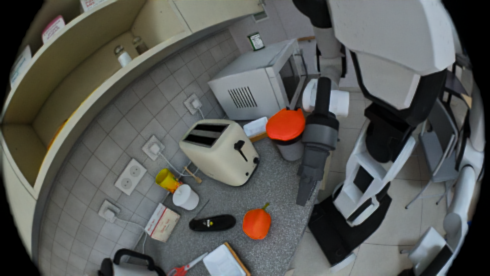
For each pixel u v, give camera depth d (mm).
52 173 160
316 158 300
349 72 1653
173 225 508
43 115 169
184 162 738
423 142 518
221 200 524
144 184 567
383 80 177
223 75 662
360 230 678
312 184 287
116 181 454
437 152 394
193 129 581
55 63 125
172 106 659
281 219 390
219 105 900
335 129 305
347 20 159
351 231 710
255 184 515
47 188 147
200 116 797
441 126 285
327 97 290
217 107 889
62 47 114
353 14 138
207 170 543
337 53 399
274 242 349
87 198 345
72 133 188
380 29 113
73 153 308
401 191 745
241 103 716
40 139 163
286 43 692
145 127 563
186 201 501
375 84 201
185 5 314
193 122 765
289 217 384
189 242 440
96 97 199
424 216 448
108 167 435
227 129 471
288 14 1464
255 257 336
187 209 538
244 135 492
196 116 777
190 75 715
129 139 509
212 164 457
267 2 1305
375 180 321
